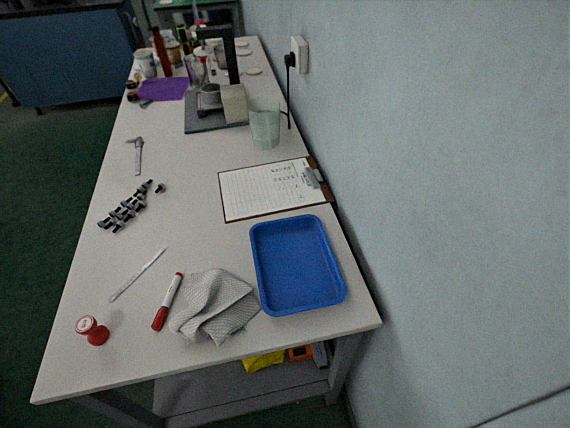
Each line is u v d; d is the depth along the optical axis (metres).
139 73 1.570
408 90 0.454
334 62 0.730
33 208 2.149
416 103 0.440
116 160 1.082
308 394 1.097
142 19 5.030
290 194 0.928
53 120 2.953
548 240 0.279
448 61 0.364
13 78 2.732
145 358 0.628
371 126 0.595
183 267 0.772
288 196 0.922
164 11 2.620
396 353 0.666
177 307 0.700
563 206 0.261
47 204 2.171
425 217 0.467
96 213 0.911
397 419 0.729
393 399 0.732
